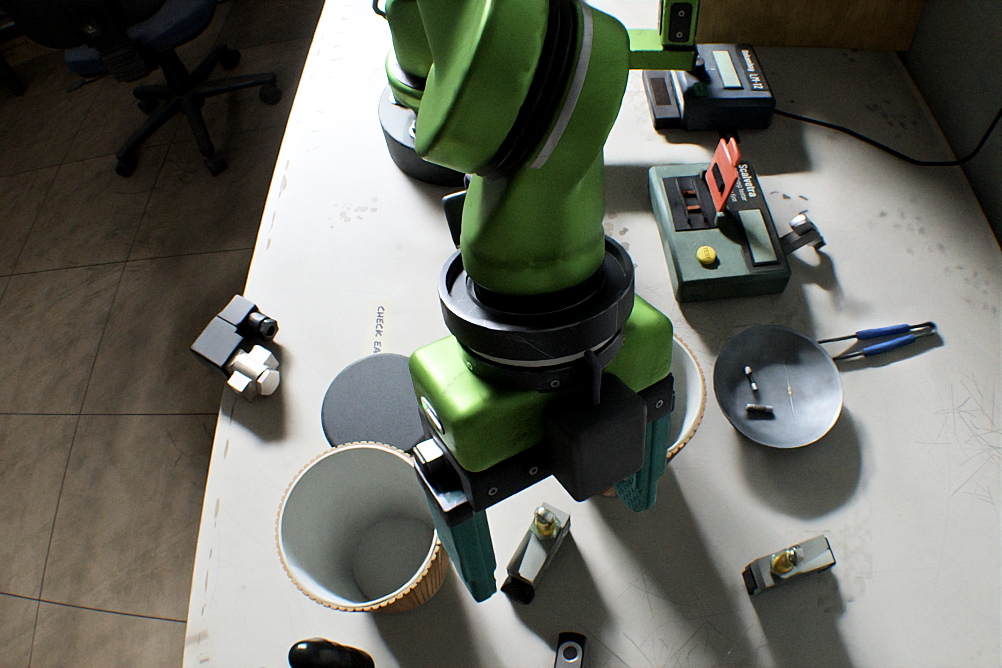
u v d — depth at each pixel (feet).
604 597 1.469
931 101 2.253
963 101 2.030
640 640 1.407
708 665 1.358
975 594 1.331
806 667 1.321
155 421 4.640
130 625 3.847
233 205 5.694
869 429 1.595
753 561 1.365
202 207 5.733
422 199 2.150
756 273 1.747
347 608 1.163
